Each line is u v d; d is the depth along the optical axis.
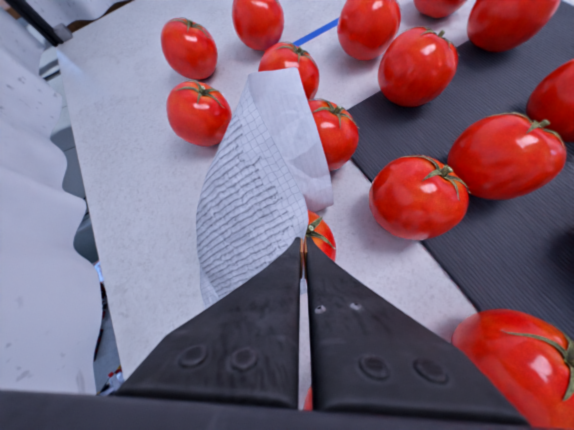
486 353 0.125
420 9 0.271
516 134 0.146
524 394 0.110
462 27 0.273
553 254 0.176
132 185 0.271
